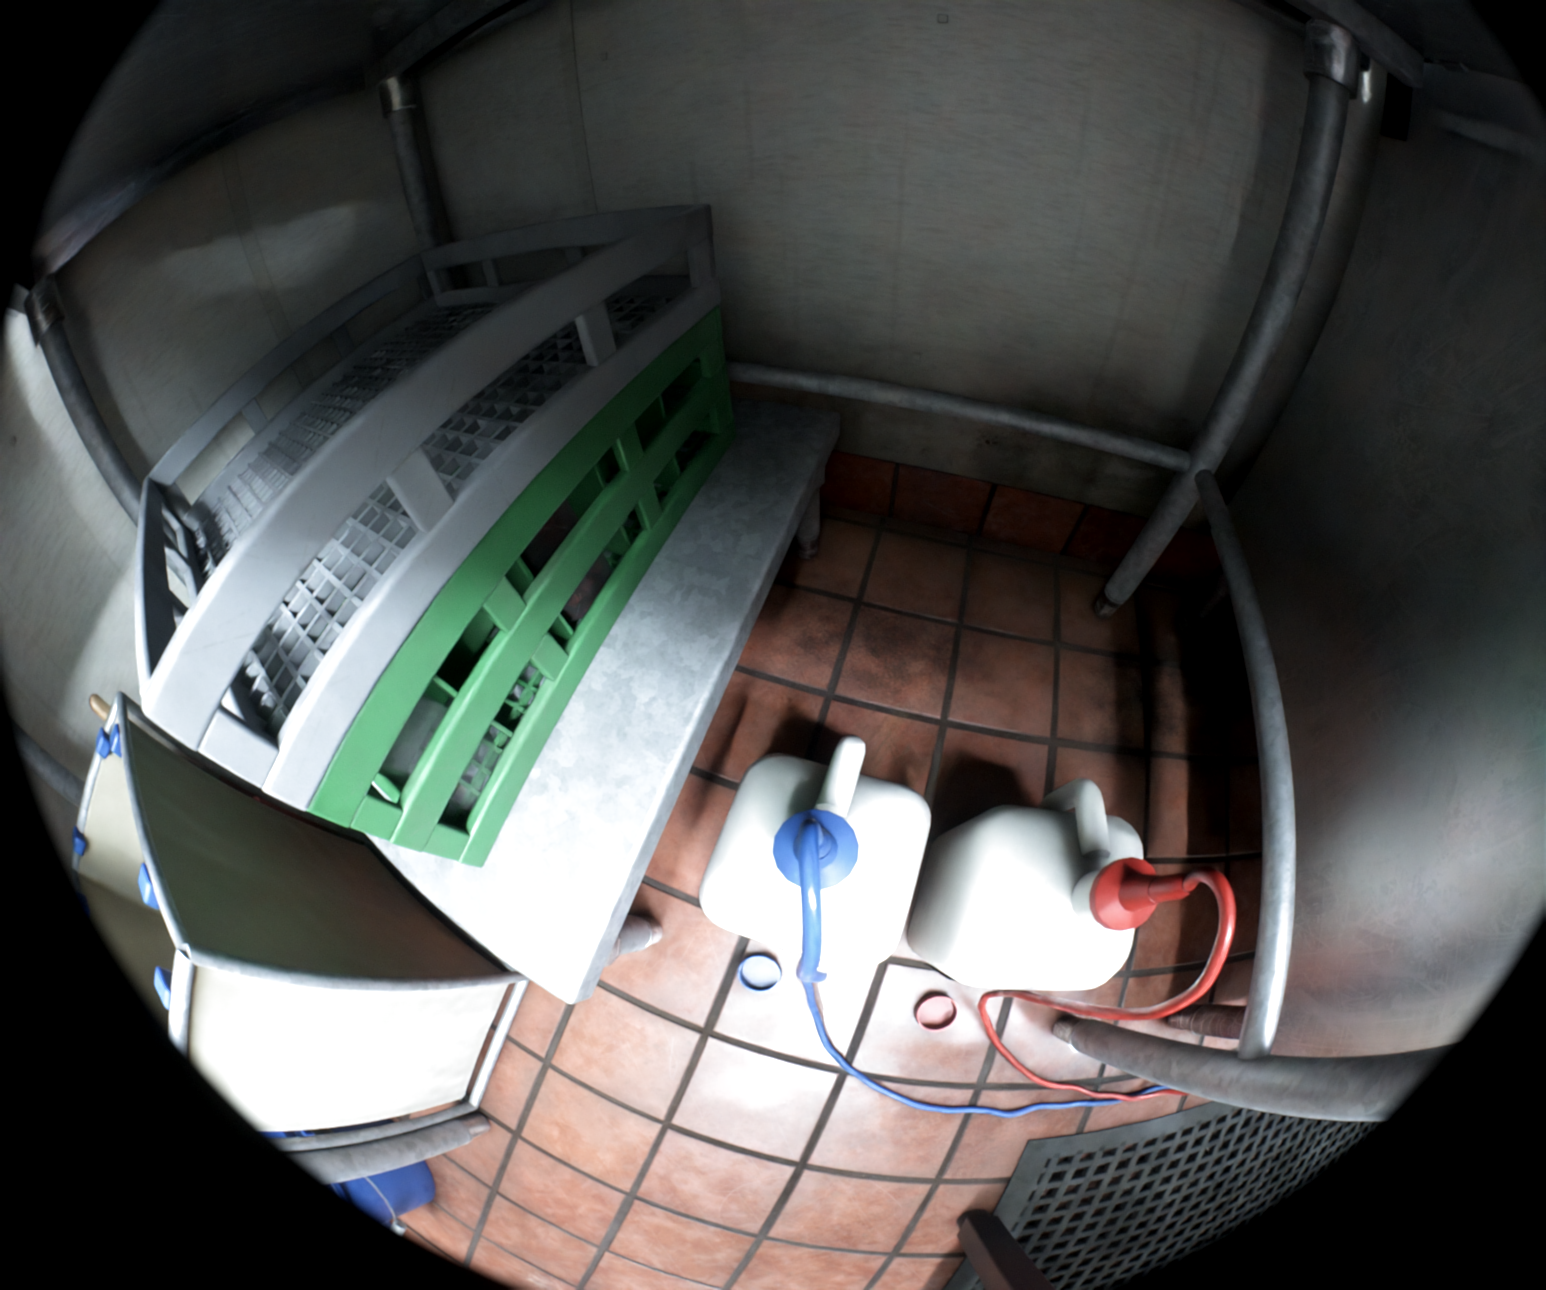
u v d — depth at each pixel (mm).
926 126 384
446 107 431
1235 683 539
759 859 255
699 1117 202
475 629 332
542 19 332
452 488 244
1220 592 529
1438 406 147
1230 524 362
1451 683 105
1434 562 149
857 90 373
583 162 492
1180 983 259
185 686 55
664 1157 149
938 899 318
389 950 183
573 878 230
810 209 487
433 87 401
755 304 598
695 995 320
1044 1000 182
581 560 318
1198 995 86
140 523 93
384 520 225
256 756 83
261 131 181
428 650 192
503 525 239
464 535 209
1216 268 366
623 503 357
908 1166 149
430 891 197
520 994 275
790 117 411
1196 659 579
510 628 256
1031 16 261
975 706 567
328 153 313
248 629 90
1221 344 420
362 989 104
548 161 497
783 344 631
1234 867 347
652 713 322
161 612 73
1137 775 473
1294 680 302
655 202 522
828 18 317
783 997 324
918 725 554
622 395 326
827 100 389
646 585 404
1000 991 233
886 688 591
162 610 75
